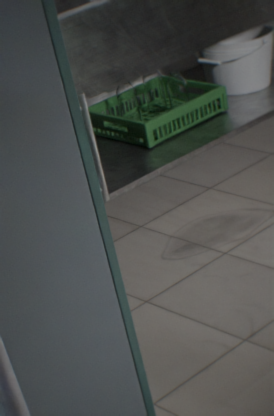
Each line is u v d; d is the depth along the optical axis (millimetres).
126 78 2675
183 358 2324
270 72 3426
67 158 959
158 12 2664
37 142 923
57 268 1009
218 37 2876
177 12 2716
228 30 2895
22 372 1032
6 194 921
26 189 936
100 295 1073
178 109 3097
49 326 1034
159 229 2942
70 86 928
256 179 3153
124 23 2592
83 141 968
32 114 906
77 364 1091
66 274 1022
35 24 869
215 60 3327
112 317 1102
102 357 1117
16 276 972
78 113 949
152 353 2363
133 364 1164
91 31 2521
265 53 3320
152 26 2669
